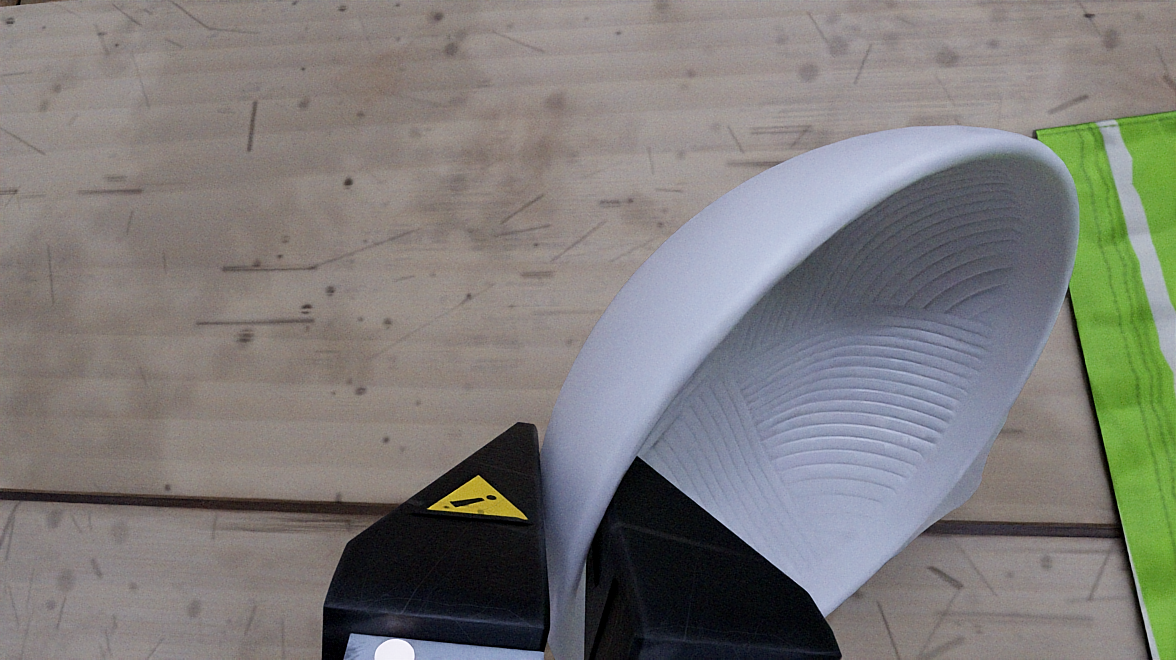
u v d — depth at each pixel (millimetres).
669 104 296
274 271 304
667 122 294
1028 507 246
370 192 306
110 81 337
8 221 328
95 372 305
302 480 283
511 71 309
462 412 280
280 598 274
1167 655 228
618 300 134
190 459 291
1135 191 260
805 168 122
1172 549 234
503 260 291
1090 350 251
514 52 310
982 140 122
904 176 113
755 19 299
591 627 116
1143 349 249
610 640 101
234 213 312
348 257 300
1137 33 276
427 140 307
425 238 298
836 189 113
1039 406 252
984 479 250
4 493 301
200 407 295
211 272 308
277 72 325
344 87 318
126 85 335
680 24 303
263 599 275
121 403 300
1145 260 255
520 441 136
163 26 340
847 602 247
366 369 289
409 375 286
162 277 311
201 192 317
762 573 105
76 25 347
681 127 293
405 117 311
